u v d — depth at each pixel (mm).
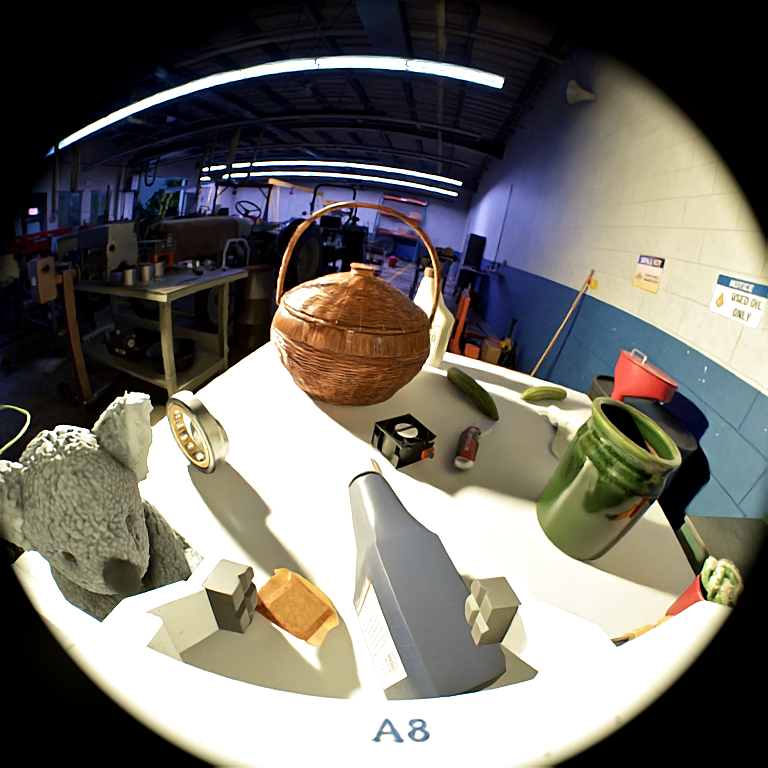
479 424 533
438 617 141
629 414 332
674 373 1017
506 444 516
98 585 85
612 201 1606
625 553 305
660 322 1154
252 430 420
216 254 2947
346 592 244
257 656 165
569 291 2403
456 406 604
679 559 280
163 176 9250
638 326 1364
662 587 240
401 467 416
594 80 1440
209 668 139
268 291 2309
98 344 1699
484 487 410
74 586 99
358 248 5684
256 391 510
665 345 1105
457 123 5643
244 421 433
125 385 1740
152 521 171
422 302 703
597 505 270
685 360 941
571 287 2366
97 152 5069
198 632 54
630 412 330
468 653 119
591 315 1969
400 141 8723
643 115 963
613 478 254
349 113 4320
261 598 189
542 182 3286
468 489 402
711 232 695
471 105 4707
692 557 349
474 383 625
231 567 71
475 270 6946
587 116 1758
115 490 112
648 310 1267
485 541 324
